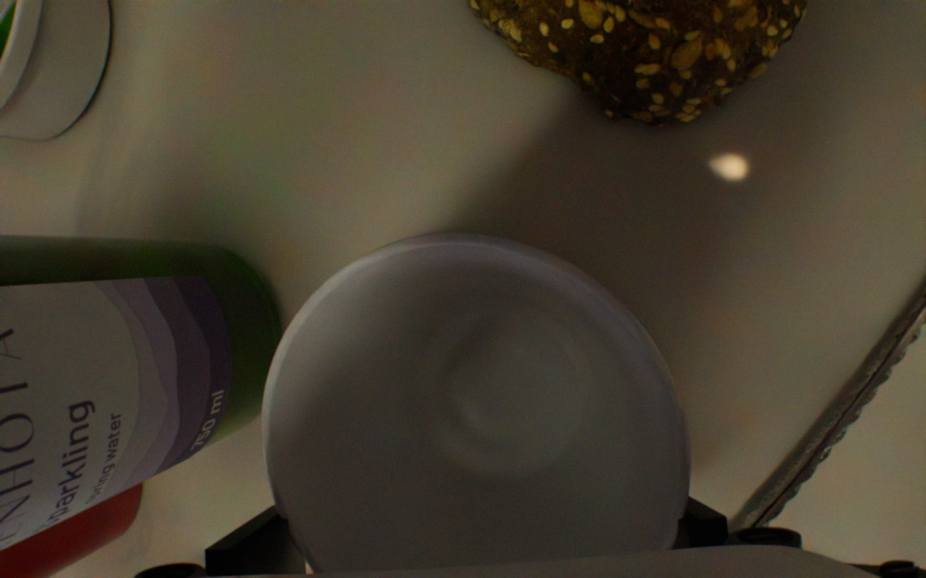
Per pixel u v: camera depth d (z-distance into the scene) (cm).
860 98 14.2
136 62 20.5
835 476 14.8
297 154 18.8
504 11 15.2
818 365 14.8
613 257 16.2
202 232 20.0
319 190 18.6
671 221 15.7
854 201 14.4
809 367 14.9
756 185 15.1
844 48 14.2
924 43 13.6
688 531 9.4
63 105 20.0
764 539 8.7
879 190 14.2
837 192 14.5
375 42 17.9
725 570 5.6
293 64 18.7
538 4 14.6
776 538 8.6
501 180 17.0
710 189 15.4
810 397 14.9
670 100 14.0
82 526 18.3
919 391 14.1
